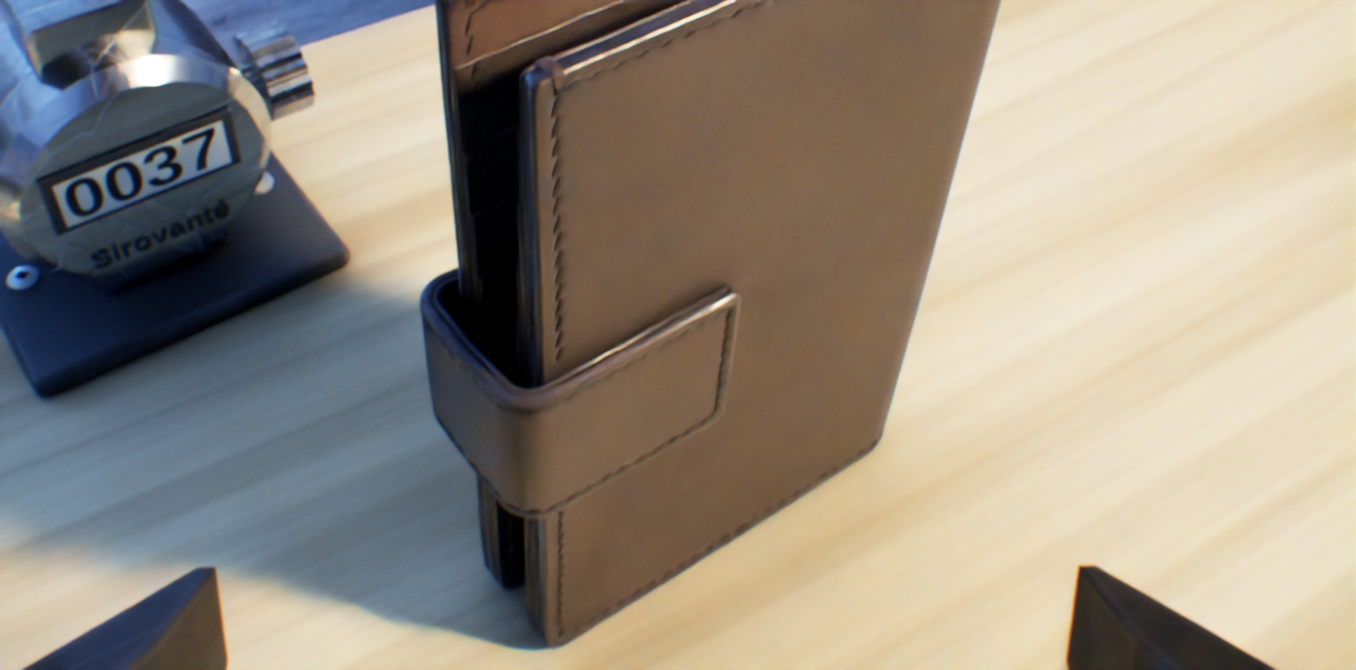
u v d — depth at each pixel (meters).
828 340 0.203
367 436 0.241
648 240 0.158
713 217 0.163
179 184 0.242
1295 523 0.235
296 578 0.222
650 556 0.213
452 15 0.139
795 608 0.222
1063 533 0.233
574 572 0.201
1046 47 0.322
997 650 0.217
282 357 0.252
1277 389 0.255
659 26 0.136
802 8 0.148
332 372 0.250
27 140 0.221
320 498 0.232
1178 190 0.291
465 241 0.163
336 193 0.281
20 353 0.245
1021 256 0.276
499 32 0.145
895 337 0.217
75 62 0.224
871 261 0.195
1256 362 0.259
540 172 0.138
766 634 0.218
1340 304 0.270
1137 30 0.328
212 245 0.261
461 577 0.223
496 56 0.146
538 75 0.131
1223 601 0.224
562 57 0.133
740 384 0.195
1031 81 0.313
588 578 0.205
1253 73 0.319
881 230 0.191
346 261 0.266
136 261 0.249
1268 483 0.241
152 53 0.228
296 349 0.254
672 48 0.139
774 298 0.185
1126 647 0.107
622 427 0.176
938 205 0.197
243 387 0.247
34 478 0.232
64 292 0.254
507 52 0.147
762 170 0.163
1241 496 0.239
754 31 0.145
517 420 0.164
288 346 0.254
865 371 0.218
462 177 0.155
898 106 0.173
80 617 0.215
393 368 0.252
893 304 0.209
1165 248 0.279
